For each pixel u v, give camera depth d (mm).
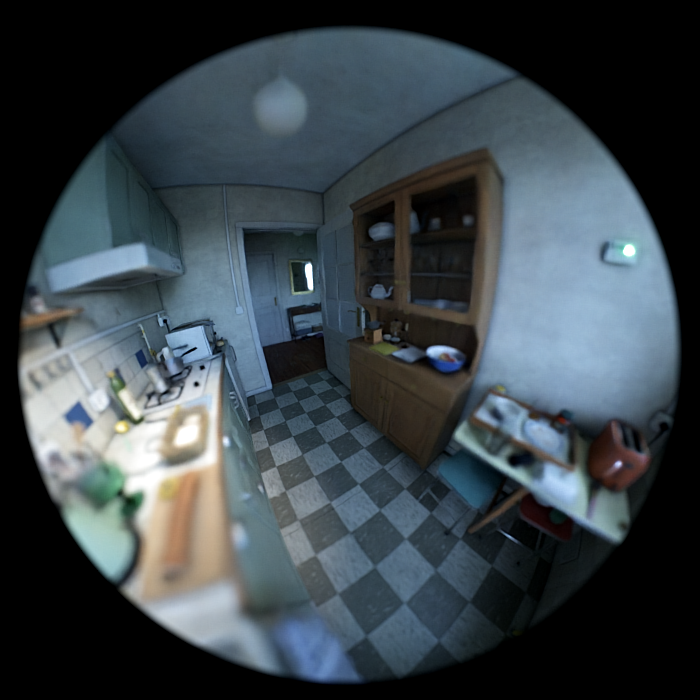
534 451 480
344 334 2049
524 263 624
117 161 248
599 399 438
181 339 1128
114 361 568
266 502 865
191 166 805
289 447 1469
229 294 1679
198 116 423
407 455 1355
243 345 1954
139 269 464
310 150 985
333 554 714
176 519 230
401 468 1248
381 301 1205
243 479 683
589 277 402
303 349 3653
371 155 1075
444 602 423
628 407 323
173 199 999
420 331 1289
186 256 1288
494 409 751
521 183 478
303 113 343
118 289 648
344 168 1287
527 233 560
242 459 756
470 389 1053
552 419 596
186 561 182
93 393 390
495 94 307
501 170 516
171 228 974
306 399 2130
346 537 807
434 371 993
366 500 1031
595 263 365
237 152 835
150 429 525
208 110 412
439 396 903
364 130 789
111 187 264
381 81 402
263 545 460
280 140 819
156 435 504
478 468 760
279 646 112
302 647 108
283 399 2129
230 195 1289
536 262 576
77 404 301
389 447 1450
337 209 1683
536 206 476
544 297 593
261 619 150
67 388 270
